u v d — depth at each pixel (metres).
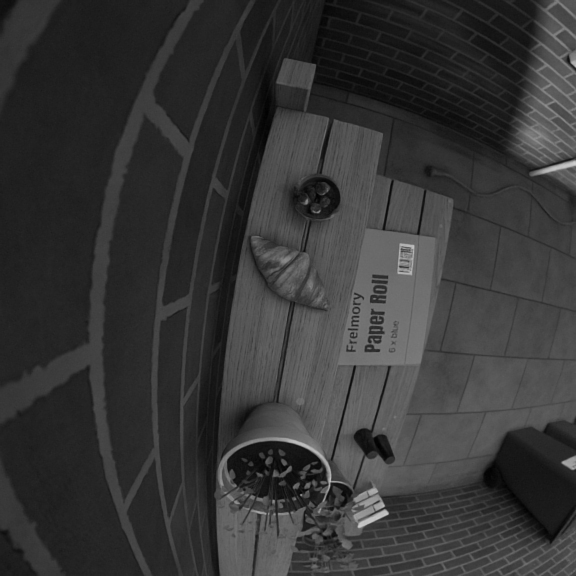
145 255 0.137
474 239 1.662
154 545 0.136
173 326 0.205
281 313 0.384
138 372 0.144
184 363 0.248
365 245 0.697
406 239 0.715
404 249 0.717
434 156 1.568
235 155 0.298
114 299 0.110
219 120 0.204
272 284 0.349
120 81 0.070
